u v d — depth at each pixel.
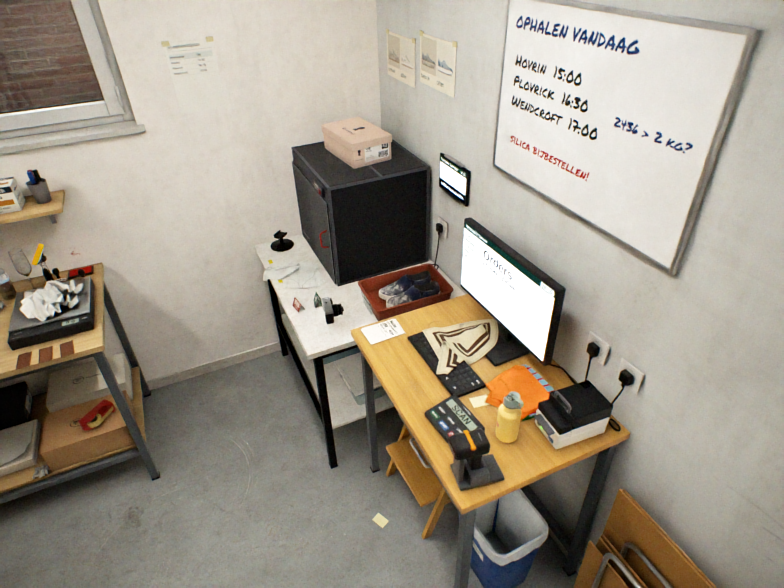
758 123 1.086
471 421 1.694
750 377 1.254
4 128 2.258
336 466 2.670
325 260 2.629
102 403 2.506
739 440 1.328
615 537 1.762
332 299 2.491
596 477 1.833
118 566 2.303
